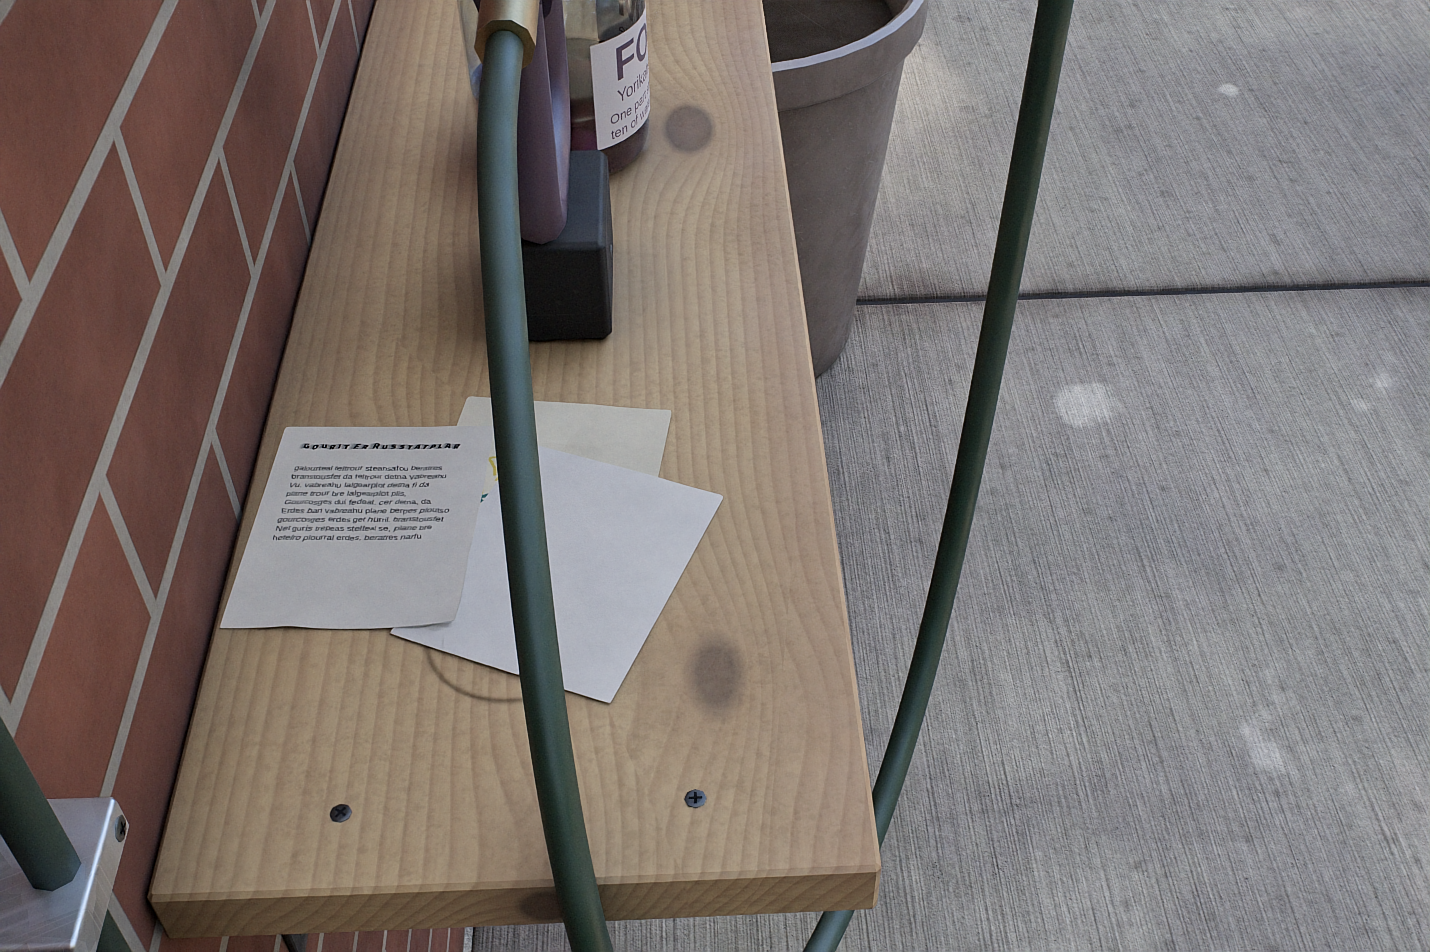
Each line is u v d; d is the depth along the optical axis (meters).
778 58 1.569
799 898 0.566
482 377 0.756
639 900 0.562
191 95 0.645
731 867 0.555
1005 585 1.591
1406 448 1.735
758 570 0.661
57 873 0.416
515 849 0.561
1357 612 1.558
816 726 0.600
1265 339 1.879
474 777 0.585
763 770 0.586
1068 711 1.472
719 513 0.686
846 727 0.600
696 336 0.777
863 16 1.633
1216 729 1.454
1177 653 1.522
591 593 0.650
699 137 0.915
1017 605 1.571
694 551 0.669
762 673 0.620
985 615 1.561
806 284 1.679
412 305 0.799
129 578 0.552
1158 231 2.047
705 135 0.916
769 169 0.889
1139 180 2.137
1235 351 1.863
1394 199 2.099
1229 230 2.048
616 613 0.642
